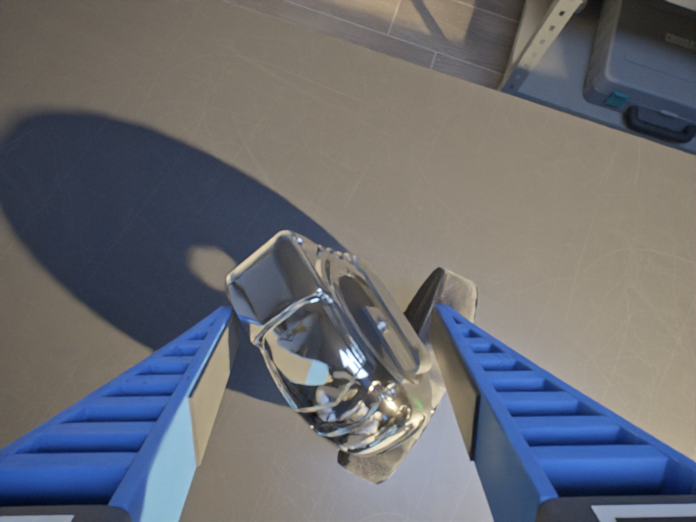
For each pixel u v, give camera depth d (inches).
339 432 5.34
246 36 18.15
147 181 16.59
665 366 16.45
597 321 16.63
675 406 16.16
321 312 5.35
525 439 3.76
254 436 14.98
